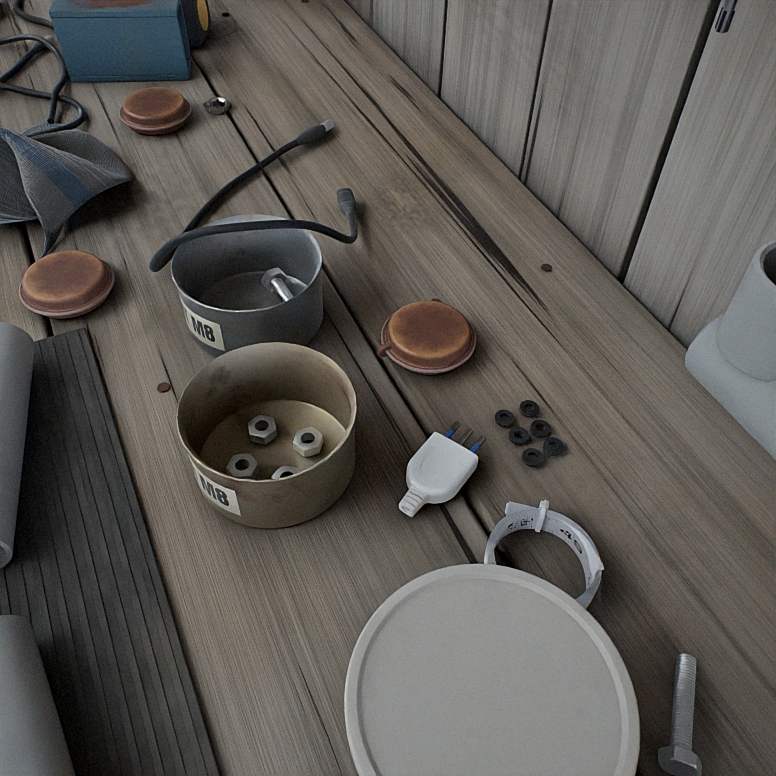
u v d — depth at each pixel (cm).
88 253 57.5
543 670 32.0
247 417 49.7
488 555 41.5
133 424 49.5
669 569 43.3
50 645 39.5
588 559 41.5
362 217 64.5
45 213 60.2
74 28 74.3
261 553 43.5
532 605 33.8
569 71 58.2
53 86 77.8
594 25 54.1
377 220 64.3
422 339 52.0
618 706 31.1
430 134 73.2
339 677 39.0
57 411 49.6
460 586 34.4
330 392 47.9
